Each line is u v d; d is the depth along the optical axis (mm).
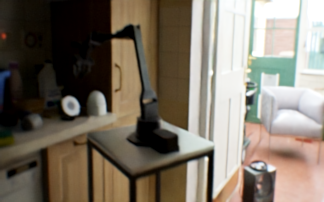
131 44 1832
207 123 2214
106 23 1670
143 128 1276
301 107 3977
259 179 2852
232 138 2768
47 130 1376
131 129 1472
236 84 2677
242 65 2838
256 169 2665
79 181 1544
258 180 2863
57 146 1394
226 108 2520
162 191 2271
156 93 2152
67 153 1455
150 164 1076
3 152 1127
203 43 2143
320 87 4770
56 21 1919
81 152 1544
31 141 1231
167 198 2251
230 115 2600
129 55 1824
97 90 1776
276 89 4229
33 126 1355
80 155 1537
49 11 1931
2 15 1662
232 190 2888
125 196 1924
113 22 1664
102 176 1713
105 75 1723
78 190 1544
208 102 2193
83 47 1563
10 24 1708
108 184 1756
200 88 2185
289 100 4124
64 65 1925
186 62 2018
